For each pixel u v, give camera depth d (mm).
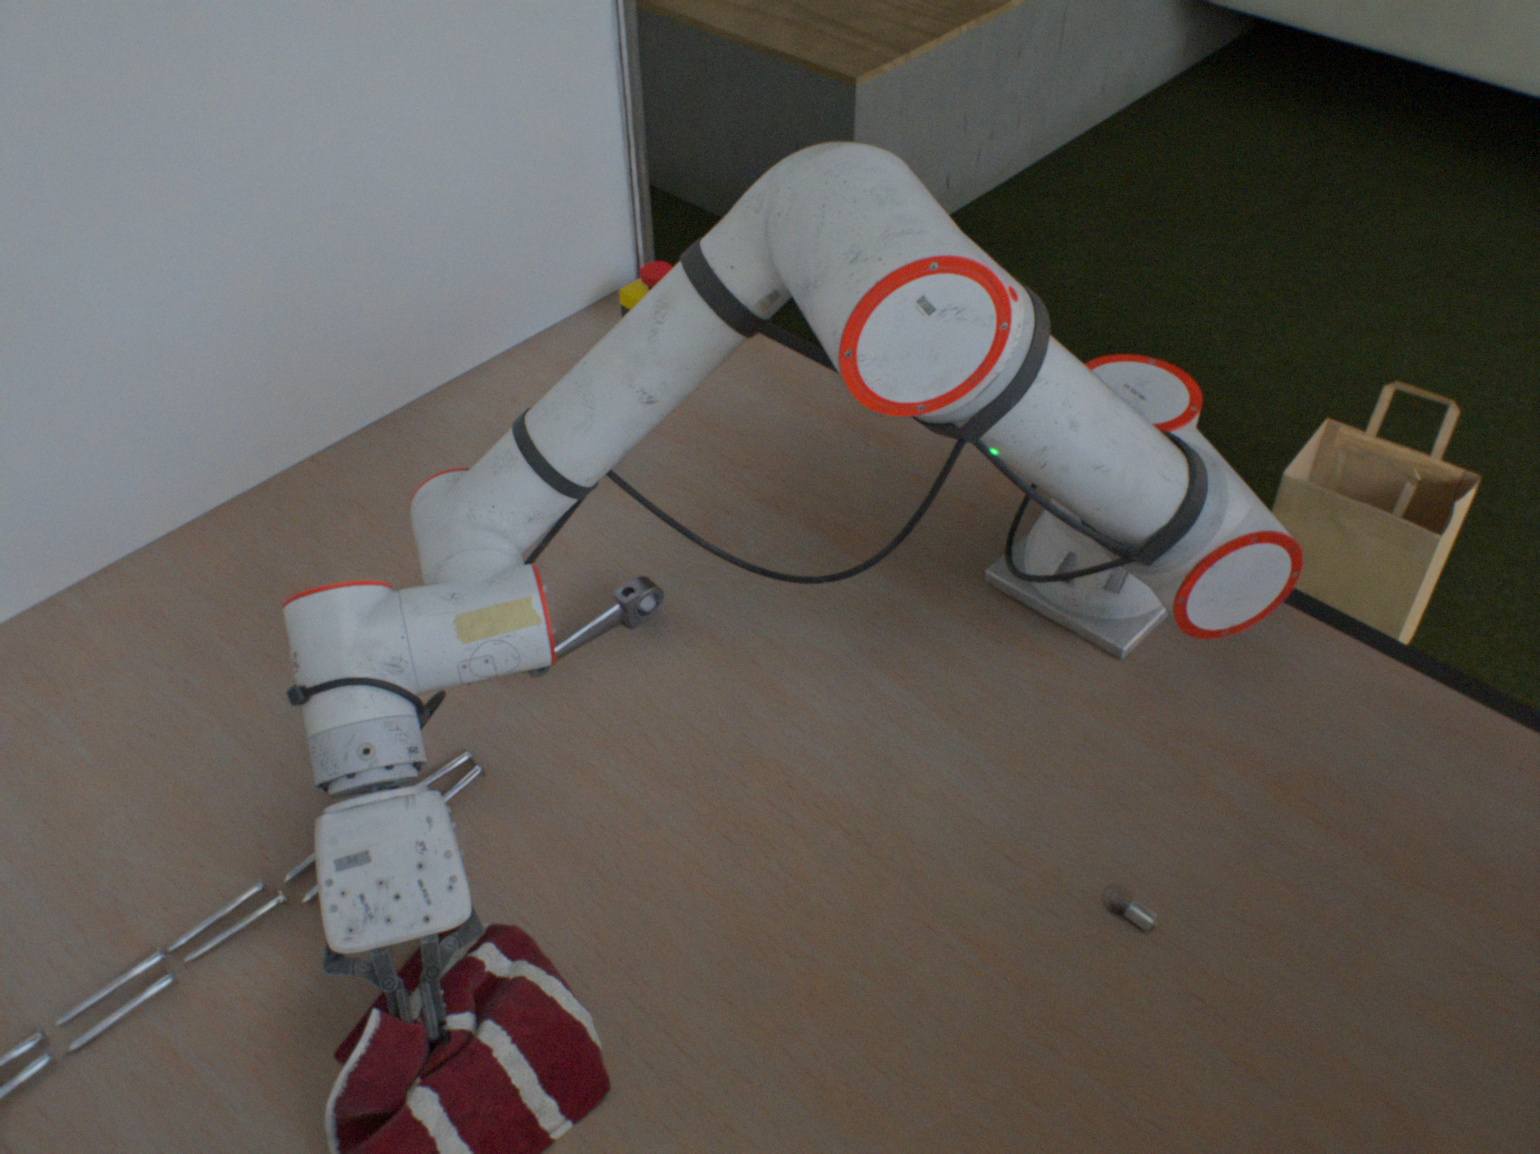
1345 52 4240
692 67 3329
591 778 1235
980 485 1523
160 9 1218
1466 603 2520
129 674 1329
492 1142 983
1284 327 3166
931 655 1340
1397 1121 1004
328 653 1006
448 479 1134
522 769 1242
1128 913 1116
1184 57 4112
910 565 1431
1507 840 1180
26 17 1141
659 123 3515
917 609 1385
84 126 1216
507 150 1573
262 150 1351
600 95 1637
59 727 1281
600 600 1397
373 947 985
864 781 1230
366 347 1555
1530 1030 1055
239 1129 1006
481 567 1059
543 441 1070
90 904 1144
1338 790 1220
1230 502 1123
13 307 1243
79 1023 1067
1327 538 2247
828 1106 1015
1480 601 2524
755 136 3304
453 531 1089
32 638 1364
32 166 1199
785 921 1128
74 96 1198
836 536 1464
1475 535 2653
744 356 1704
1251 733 1267
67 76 1186
